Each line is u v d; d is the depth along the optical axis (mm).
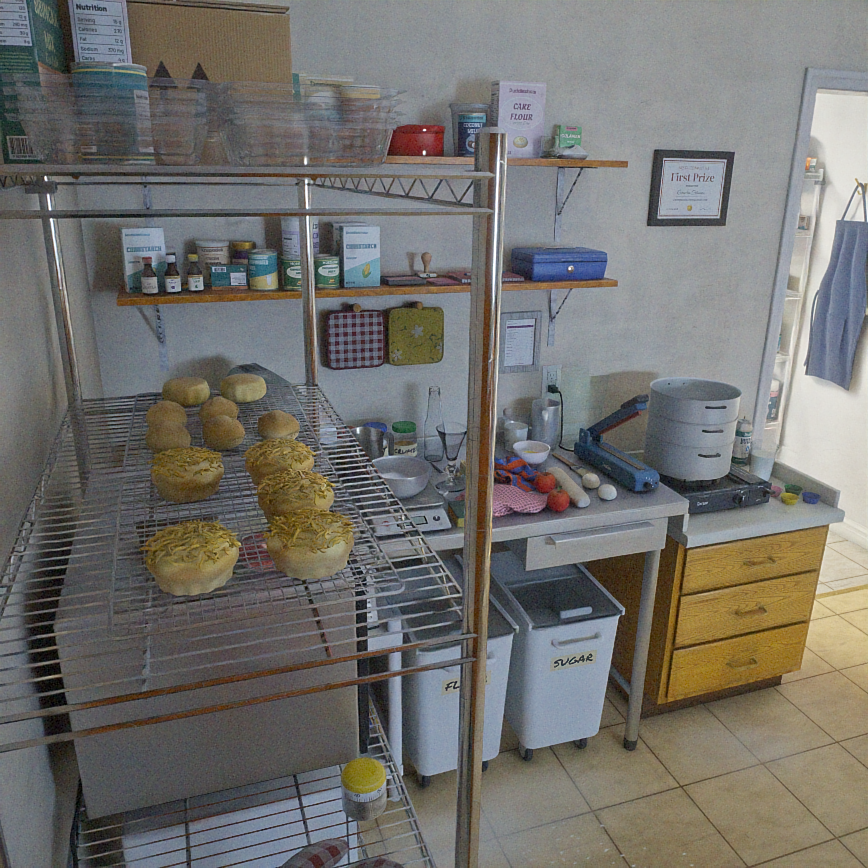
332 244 2173
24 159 767
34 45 738
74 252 1805
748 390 2889
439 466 2361
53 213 486
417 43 2125
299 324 2266
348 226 2053
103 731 610
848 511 3906
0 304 1003
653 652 2503
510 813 2217
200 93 1035
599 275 2303
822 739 2521
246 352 2242
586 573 2429
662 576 2415
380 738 1228
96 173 487
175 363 2186
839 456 3929
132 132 801
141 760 1003
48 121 771
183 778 1032
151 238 1930
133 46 991
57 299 1293
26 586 997
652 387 2488
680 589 2377
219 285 2009
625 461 2254
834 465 3965
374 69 2111
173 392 1257
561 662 2235
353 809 1030
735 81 2472
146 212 503
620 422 2260
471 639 702
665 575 2399
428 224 2296
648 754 2450
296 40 2025
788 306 4167
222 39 1024
